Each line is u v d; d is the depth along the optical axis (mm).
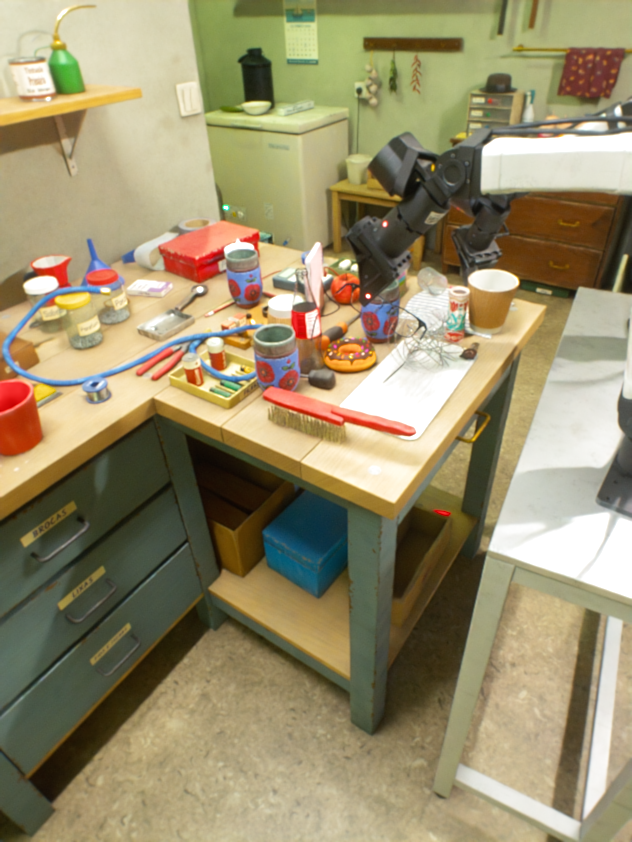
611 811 981
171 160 1673
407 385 1065
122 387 1105
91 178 1481
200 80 4183
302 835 1245
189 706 1479
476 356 1137
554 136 1050
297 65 3749
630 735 1383
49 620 1091
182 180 1732
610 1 2686
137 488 1175
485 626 844
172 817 1282
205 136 1750
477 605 824
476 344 1168
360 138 3774
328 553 1432
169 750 1395
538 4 2848
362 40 3427
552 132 683
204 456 1831
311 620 1445
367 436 957
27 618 1044
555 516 784
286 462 938
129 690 1519
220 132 3649
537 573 733
